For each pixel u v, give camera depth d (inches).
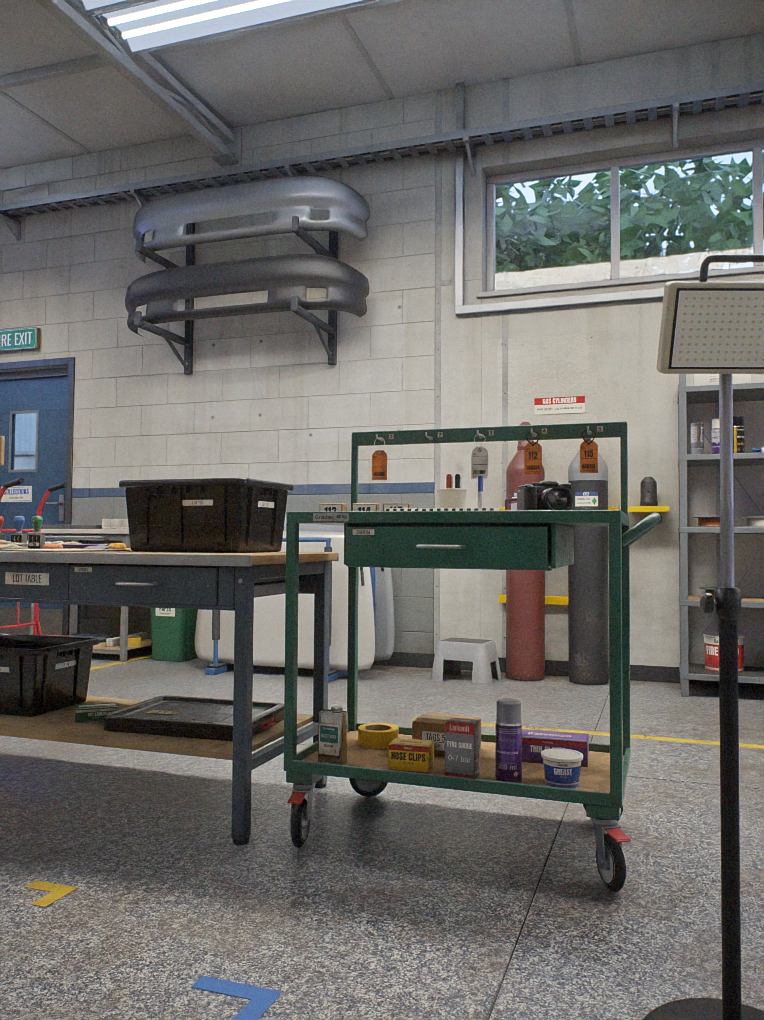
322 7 143.24
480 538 78.69
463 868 78.25
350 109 214.00
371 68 196.60
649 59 189.59
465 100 203.80
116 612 231.54
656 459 185.56
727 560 50.60
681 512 167.43
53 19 179.11
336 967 59.98
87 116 220.23
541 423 194.37
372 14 176.63
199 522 95.78
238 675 84.68
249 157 223.34
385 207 209.68
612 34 183.00
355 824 90.13
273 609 189.63
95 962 60.44
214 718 96.03
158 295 207.36
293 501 214.86
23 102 213.37
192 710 100.41
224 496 94.02
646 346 187.25
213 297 225.28
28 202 237.68
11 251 249.22
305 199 194.08
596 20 178.13
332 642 184.26
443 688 173.31
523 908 69.82
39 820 90.69
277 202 195.90
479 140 197.04
